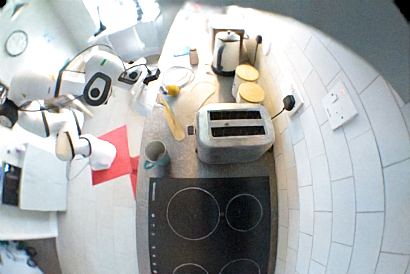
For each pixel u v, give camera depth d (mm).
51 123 348
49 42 815
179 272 443
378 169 104
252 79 514
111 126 1721
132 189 1448
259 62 623
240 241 473
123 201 1423
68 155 431
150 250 474
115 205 1410
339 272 128
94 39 1143
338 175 214
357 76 123
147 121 649
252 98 484
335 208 209
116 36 1576
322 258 202
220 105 433
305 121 340
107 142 799
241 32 581
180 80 717
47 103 1171
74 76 1240
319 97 261
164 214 518
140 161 592
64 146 411
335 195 217
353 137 168
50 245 1180
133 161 1070
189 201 530
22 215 685
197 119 430
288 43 329
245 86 502
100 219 1360
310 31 205
